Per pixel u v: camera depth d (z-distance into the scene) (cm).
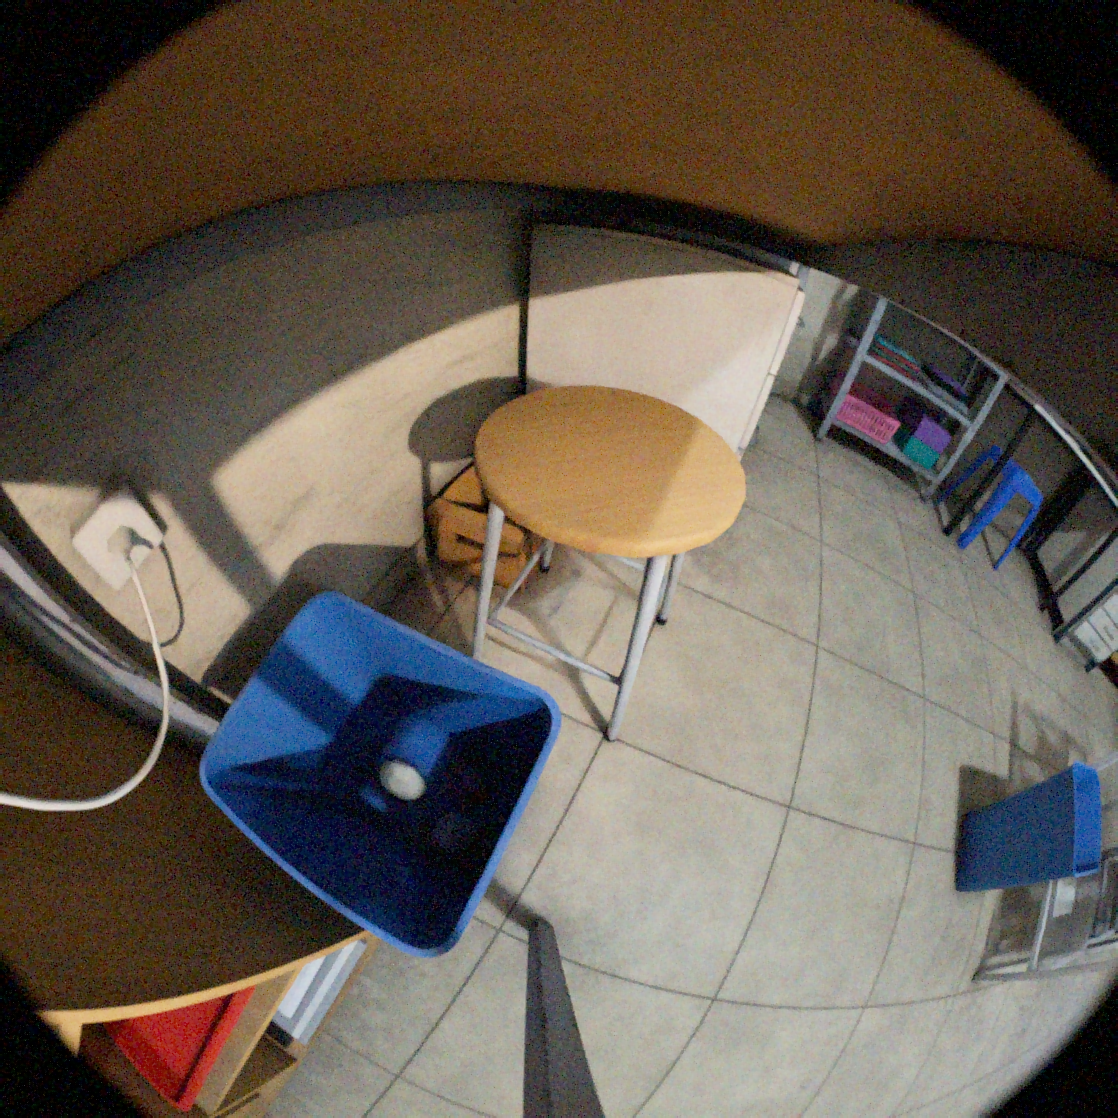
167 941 7.6
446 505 76.4
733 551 97.5
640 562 92.4
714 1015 34.9
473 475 86.4
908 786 59.8
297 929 20.8
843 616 87.7
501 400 87.6
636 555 32.5
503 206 43.6
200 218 10.9
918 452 121.8
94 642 18.6
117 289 9.7
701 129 7.9
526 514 32.8
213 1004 10.2
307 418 43.2
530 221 58.8
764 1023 32.2
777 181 12.8
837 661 79.4
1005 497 90.1
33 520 11.8
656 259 52.0
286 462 43.3
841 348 133.4
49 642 15.3
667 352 65.3
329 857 29.4
